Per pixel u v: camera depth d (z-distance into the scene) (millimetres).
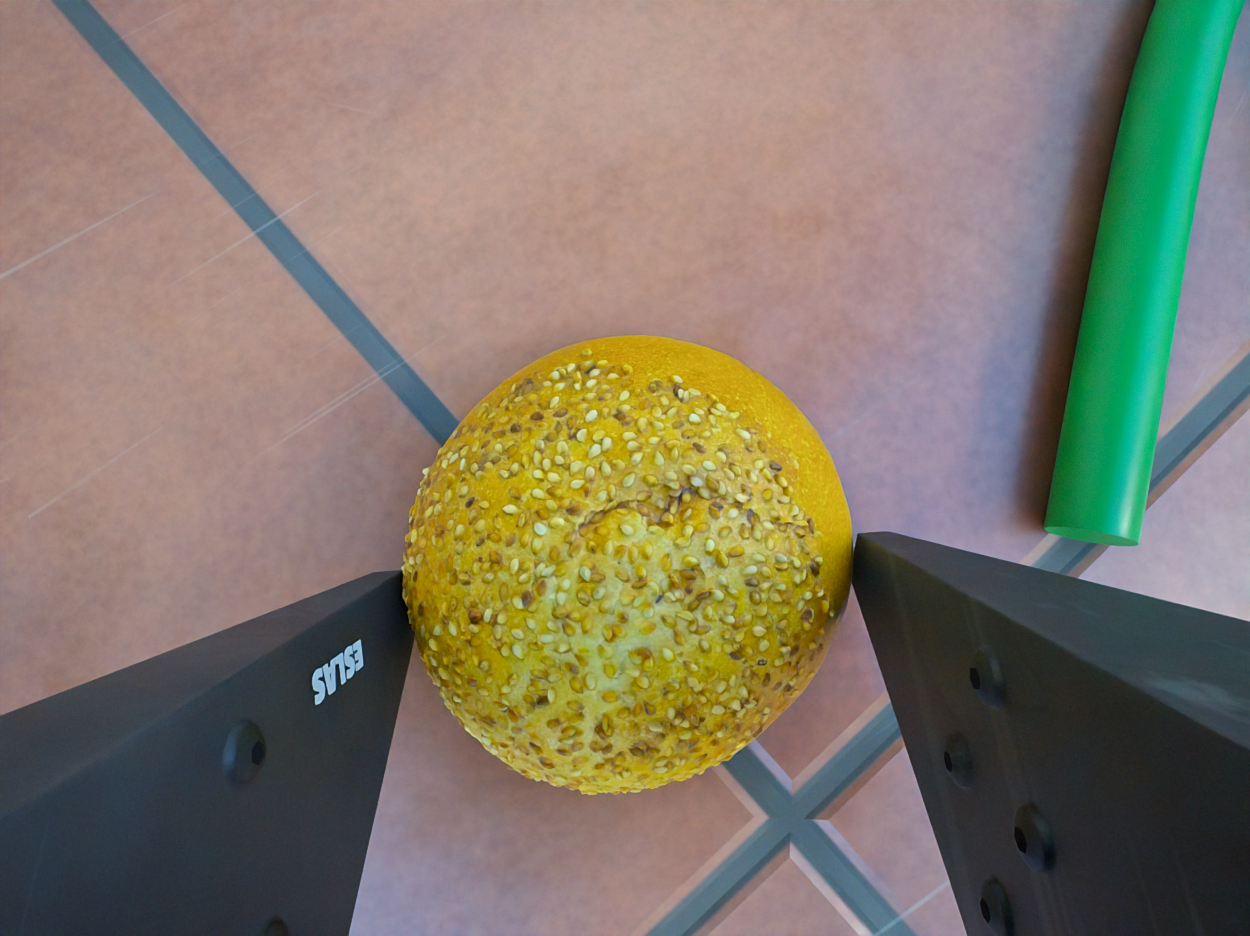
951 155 144
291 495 137
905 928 128
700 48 147
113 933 53
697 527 100
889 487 136
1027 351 139
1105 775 55
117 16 149
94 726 60
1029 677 66
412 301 141
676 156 144
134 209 144
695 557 100
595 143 144
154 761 59
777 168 144
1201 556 135
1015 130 144
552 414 106
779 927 128
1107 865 56
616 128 145
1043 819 65
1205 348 139
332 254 142
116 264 143
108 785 54
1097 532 122
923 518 136
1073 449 127
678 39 147
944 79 145
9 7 149
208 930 64
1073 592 75
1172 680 51
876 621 113
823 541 108
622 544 99
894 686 106
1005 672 71
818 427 138
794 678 108
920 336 140
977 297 140
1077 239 142
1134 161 131
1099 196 142
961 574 87
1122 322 126
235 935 68
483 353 140
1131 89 138
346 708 96
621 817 130
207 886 64
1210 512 135
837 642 133
